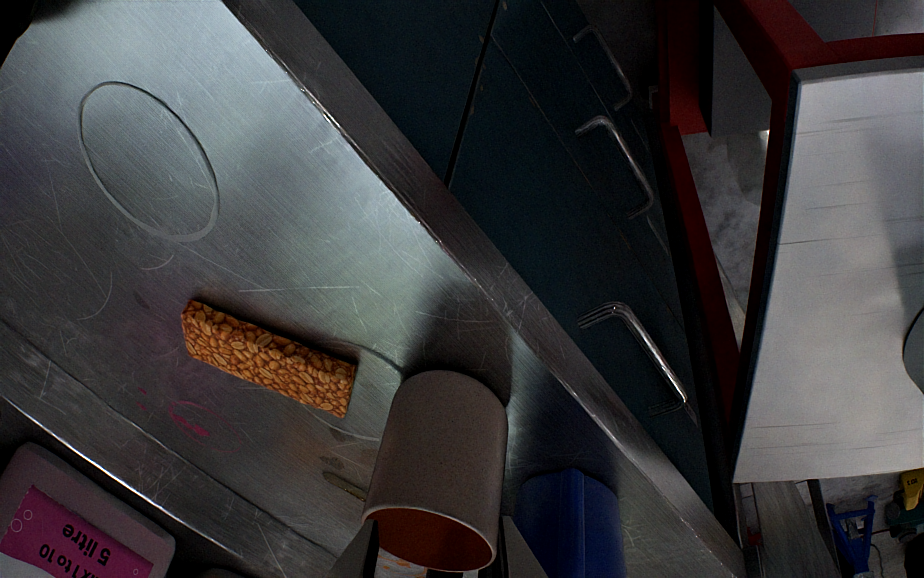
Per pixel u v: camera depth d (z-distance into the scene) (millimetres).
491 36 483
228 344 306
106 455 425
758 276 364
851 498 1913
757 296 371
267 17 202
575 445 331
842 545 1951
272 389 330
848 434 413
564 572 258
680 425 518
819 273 317
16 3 195
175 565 589
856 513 1889
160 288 310
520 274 350
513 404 315
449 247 249
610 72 939
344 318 293
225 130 224
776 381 387
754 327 385
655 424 458
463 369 302
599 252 503
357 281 271
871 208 280
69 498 409
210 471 488
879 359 352
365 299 279
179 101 219
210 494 488
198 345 315
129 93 221
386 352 306
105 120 233
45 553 377
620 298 504
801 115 257
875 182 269
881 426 399
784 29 289
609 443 322
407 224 239
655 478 353
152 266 298
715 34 685
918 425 390
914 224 279
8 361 384
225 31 194
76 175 261
